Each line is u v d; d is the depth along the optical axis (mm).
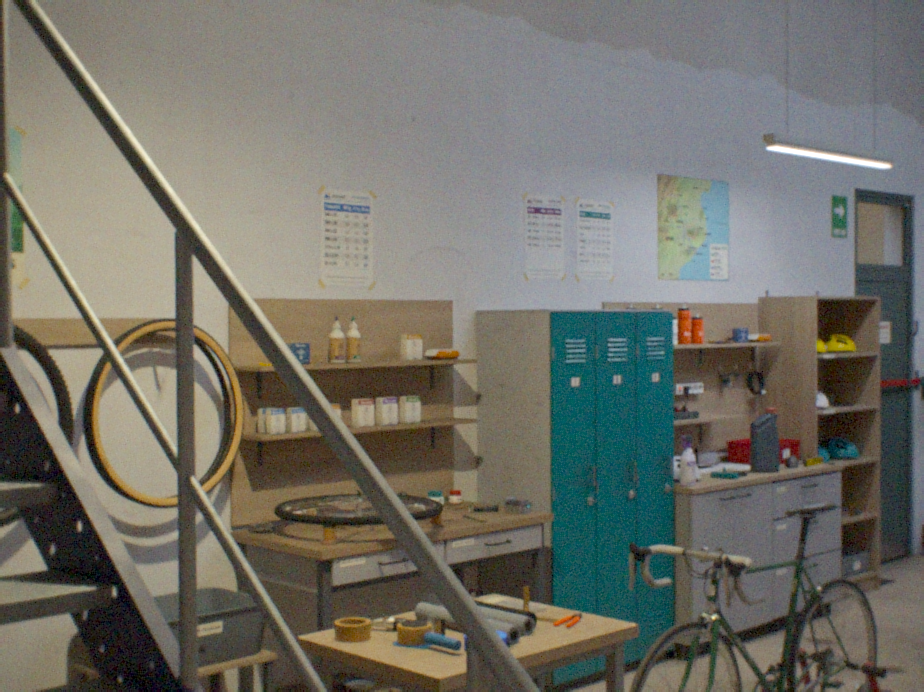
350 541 4958
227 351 5213
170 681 2295
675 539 6547
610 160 6900
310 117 5492
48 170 4665
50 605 2359
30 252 4621
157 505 4795
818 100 8378
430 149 5981
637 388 6290
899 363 9261
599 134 6833
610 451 6151
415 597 5950
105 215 4826
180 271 2264
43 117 4649
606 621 3779
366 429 5472
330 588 4828
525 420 5977
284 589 5427
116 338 4781
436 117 6005
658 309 6431
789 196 8148
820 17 8383
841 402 8364
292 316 5416
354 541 4957
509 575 6074
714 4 7552
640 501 6318
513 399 6031
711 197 7552
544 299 6546
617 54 6930
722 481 6727
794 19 8163
